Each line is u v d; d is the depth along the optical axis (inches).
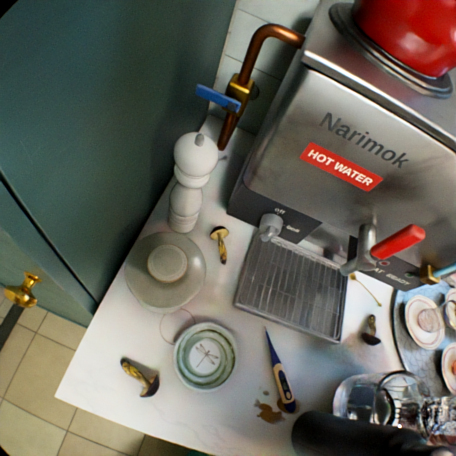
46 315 44.08
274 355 16.79
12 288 9.34
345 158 10.40
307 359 17.61
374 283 21.89
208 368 15.43
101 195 10.49
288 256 20.46
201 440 13.94
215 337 16.24
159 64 10.34
